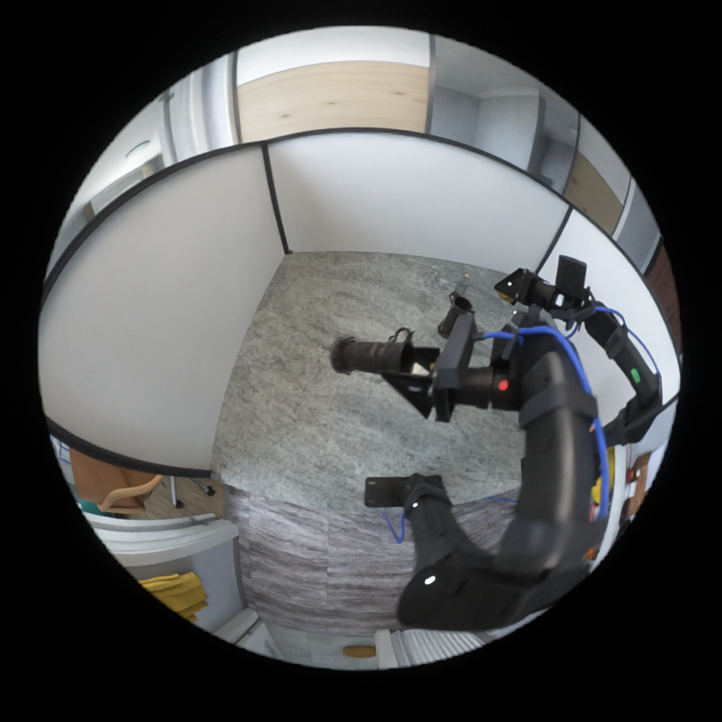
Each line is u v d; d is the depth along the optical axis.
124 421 0.150
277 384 0.522
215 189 0.310
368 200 0.651
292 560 0.642
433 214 0.672
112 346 0.139
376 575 0.604
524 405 0.128
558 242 0.561
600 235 0.266
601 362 0.374
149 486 0.349
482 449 0.422
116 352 0.148
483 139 0.386
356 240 0.821
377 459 0.424
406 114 0.387
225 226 0.408
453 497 0.361
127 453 0.135
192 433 0.340
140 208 0.126
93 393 0.087
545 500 0.052
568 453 0.058
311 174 0.549
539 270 0.756
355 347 0.335
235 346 0.556
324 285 0.736
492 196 0.531
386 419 0.478
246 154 0.354
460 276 0.796
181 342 0.326
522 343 0.186
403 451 0.434
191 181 0.220
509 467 0.383
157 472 0.187
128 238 0.128
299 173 0.541
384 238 0.803
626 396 0.206
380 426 0.468
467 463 0.406
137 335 0.199
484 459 0.406
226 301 0.489
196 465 0.327
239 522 0.739
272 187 0.566
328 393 0.513
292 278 0.764
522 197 0.479
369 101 0.343
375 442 0.447
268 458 0.414
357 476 0.402
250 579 0.482
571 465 0.051
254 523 0.755
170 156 0.263
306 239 0.817
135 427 0.174
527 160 0.377
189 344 0.353
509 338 0.197
